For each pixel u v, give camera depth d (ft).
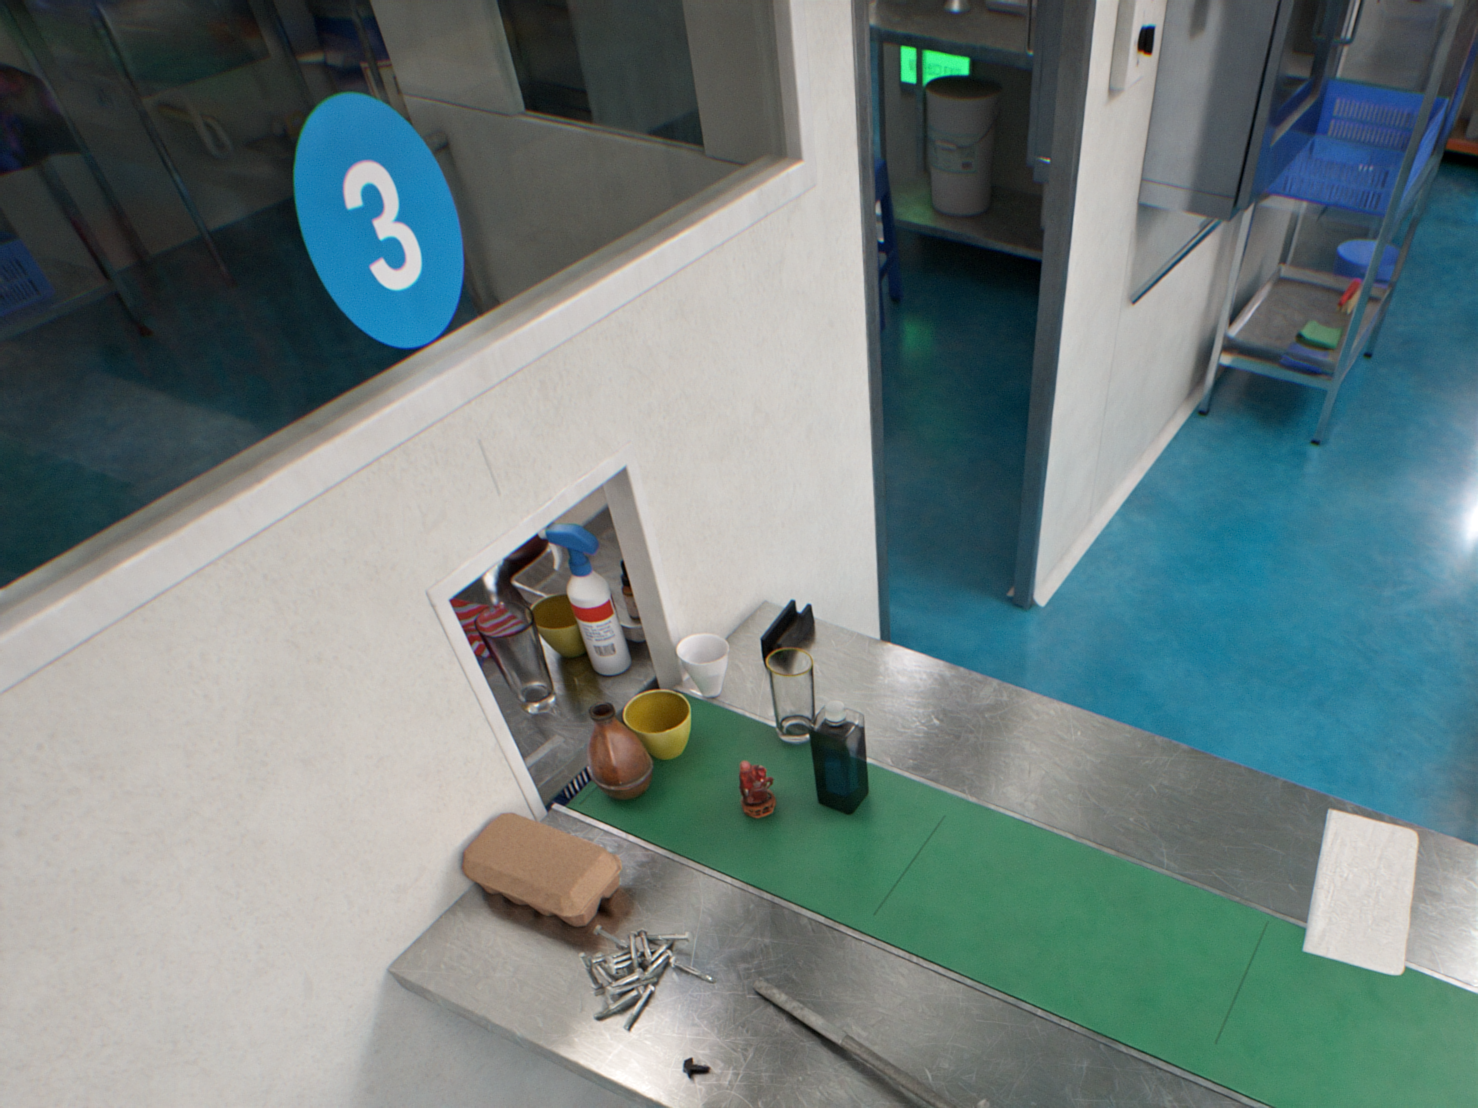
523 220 5.838
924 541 10.298
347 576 3.280
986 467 11.105
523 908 4.309
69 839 2.851
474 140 5.587
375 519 3.287
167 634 2.862
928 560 10.116
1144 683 9.128
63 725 2.721
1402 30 11.725
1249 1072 3.918
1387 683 9.194
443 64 5.333
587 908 4.168
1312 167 10.571
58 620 2.597
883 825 4.607
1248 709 8.959
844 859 4.488
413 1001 4.348
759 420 4.860
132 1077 3.318
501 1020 3.995
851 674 5.200
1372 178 10.432
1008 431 11.542
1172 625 9.607
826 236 4.753
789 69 4.134
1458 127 16.594
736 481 4.891
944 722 5.010
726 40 4.681
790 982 4.122
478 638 5.353
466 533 3.623
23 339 12.303
